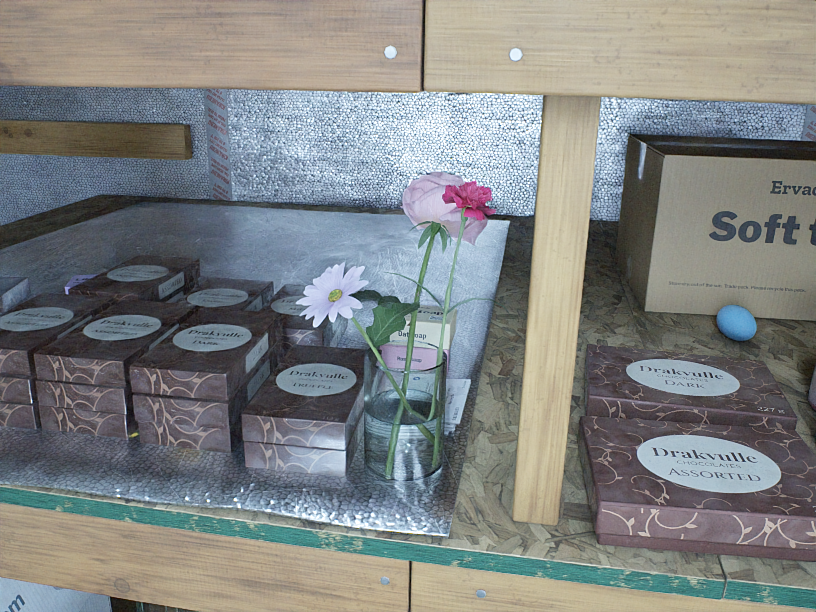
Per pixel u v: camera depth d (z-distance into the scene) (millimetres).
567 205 507
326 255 1370
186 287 1000
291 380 712
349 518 592
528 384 556
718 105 1614
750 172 1018
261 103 1804
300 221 1646
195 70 484
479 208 584
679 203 1045
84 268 1264
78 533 636
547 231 516
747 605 538
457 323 1031
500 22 441
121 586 647
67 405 703
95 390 692
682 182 1035
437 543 570
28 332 745
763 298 1073
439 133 1747
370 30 456
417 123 1749
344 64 465
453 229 674
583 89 445
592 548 566
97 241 1446
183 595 637
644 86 438
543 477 579
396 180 1803
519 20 439
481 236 1535
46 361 692
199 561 620
